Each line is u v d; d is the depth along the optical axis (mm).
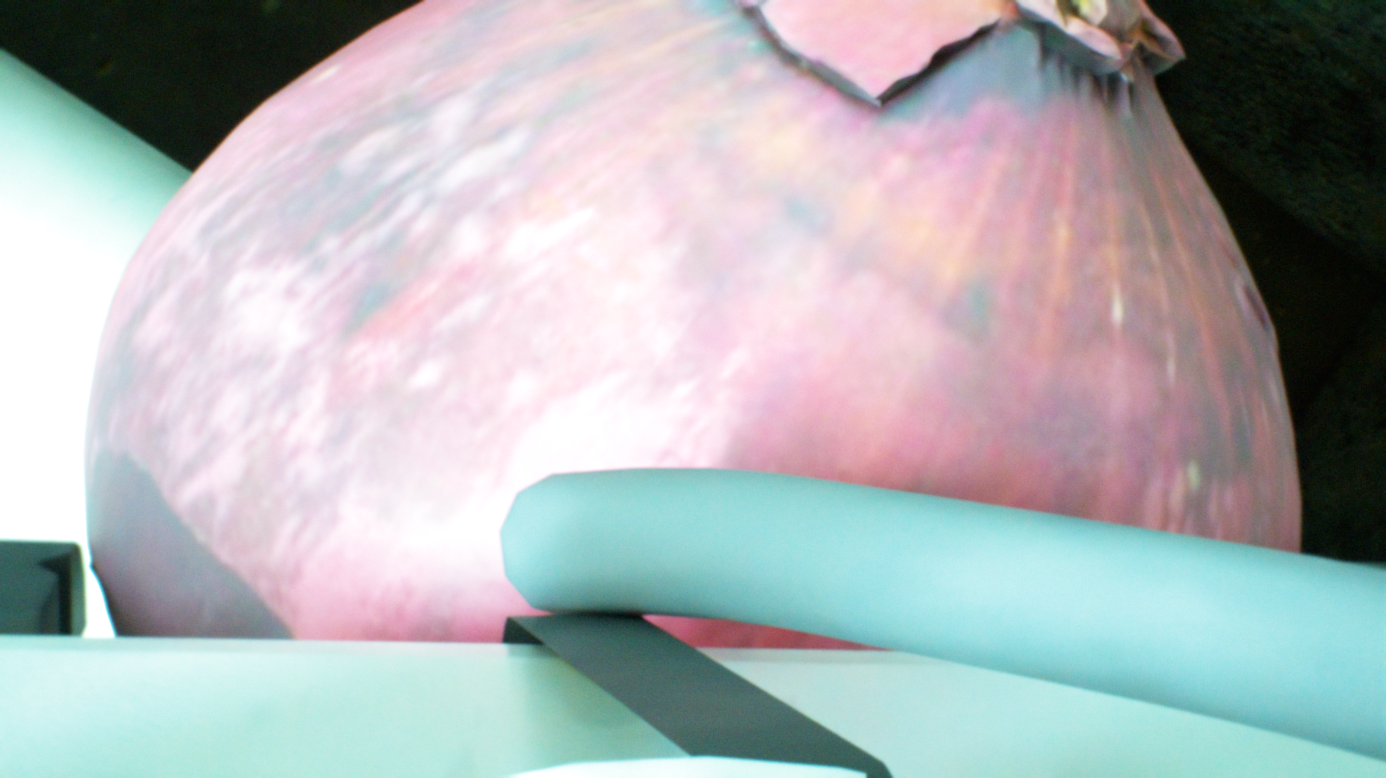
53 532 360
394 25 243
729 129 222
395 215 223
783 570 181
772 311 218
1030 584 166
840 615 178
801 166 221
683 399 216
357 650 193
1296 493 242
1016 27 228
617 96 224
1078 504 222
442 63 232
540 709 185
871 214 220
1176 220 233
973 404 219
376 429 219
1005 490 219
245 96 1232
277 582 221
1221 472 230
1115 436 224
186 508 226
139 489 230
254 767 177
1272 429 238
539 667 191
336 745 180
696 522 187
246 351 224
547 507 199
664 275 218
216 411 224
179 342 229
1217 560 159
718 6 229
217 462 224
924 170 222
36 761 178
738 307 217
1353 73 1110
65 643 194
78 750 179
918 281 220
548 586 199
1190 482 228
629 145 222
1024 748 182
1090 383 223
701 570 186
